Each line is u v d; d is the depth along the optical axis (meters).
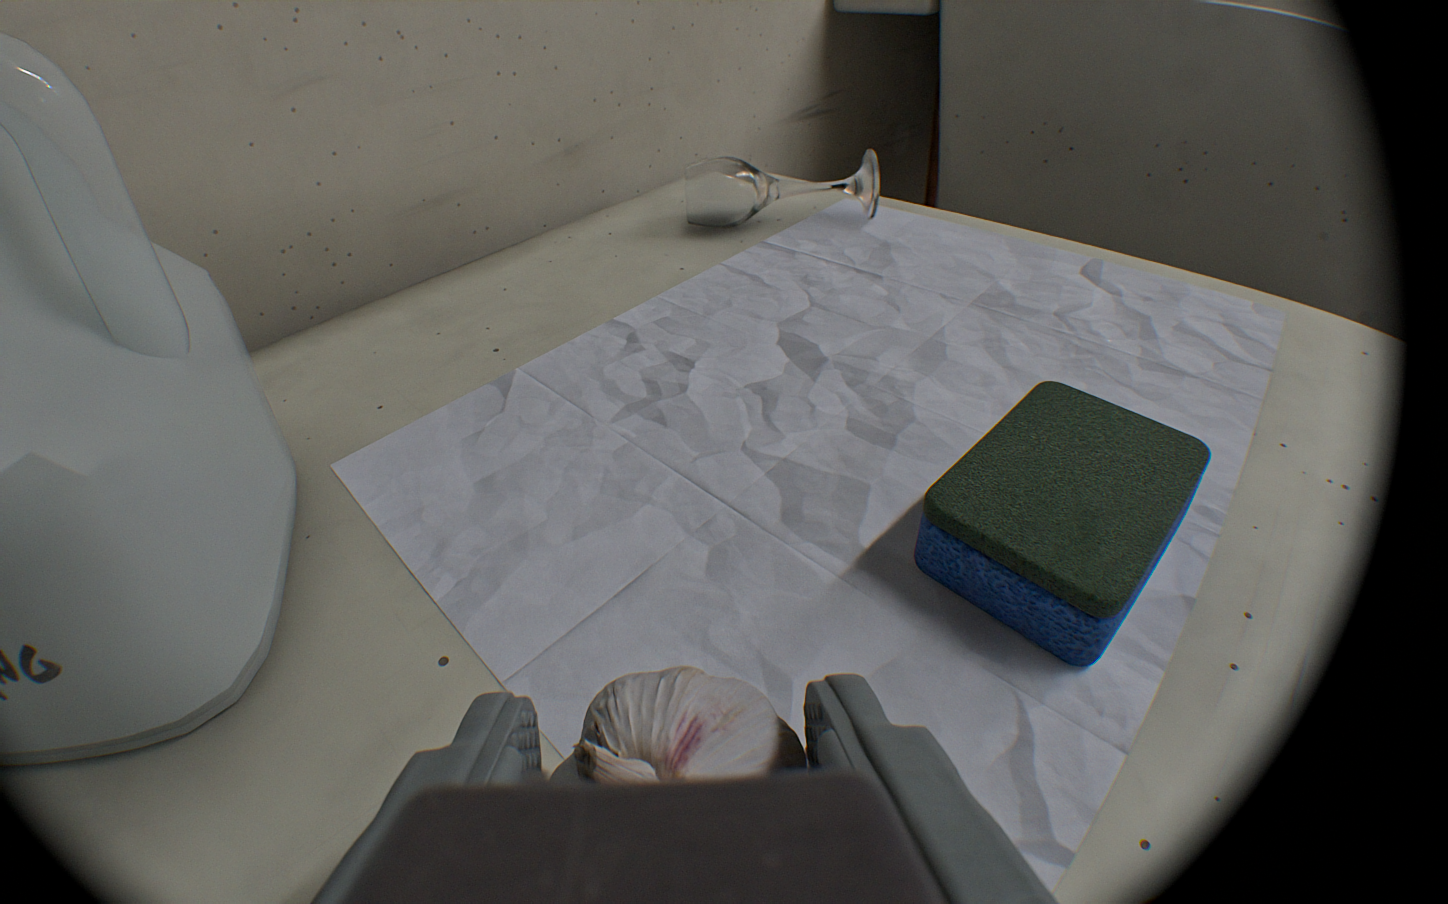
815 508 0.256
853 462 0.275
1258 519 0.219
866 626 0.210
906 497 0.255
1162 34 0.497
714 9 0.609
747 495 0.265
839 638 0.207
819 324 0.371
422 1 0.435
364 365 0.383
